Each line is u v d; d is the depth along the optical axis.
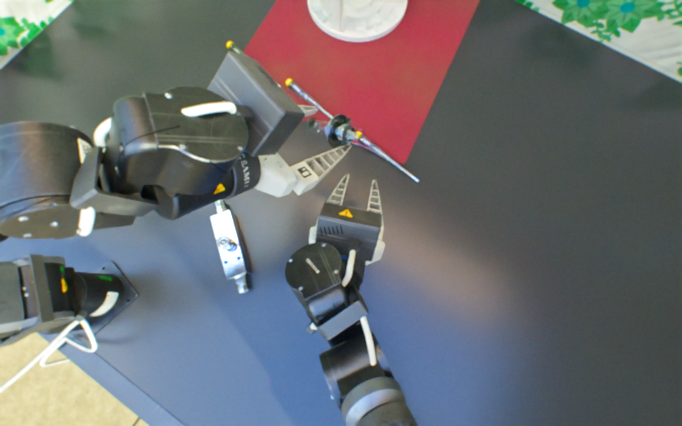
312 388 0.488
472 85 0.618
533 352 0.501
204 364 0.496
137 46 0.639
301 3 0.661
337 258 0.315
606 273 0.531
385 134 0.588
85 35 0.645
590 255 0.538
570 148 0.586
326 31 0.638
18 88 0.615
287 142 0.588
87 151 0.214
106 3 0.665
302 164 0.338
